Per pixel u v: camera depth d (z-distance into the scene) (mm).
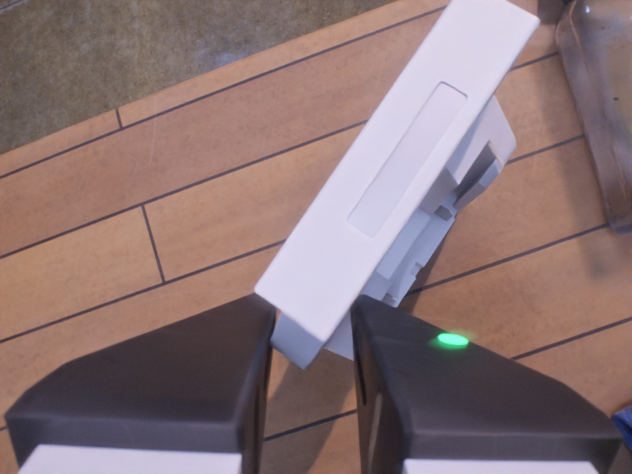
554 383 59
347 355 113
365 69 205
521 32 68
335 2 1179
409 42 205
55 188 215
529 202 191
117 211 210
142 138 213
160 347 64
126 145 214
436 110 68
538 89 196
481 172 139
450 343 74
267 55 211
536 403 53
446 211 154
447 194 128
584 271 185
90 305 206
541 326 184
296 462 188
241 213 204
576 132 192
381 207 68
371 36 207
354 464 186
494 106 111
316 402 191
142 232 208
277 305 67
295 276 67
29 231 214
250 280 200
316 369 192
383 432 62
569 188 190
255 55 213
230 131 209
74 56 1245
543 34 198
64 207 214
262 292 68
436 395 54
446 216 160
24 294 211
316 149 203
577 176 190
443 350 70
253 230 202
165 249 206
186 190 208
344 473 186
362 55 206
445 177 115
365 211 68
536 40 198
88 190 213
